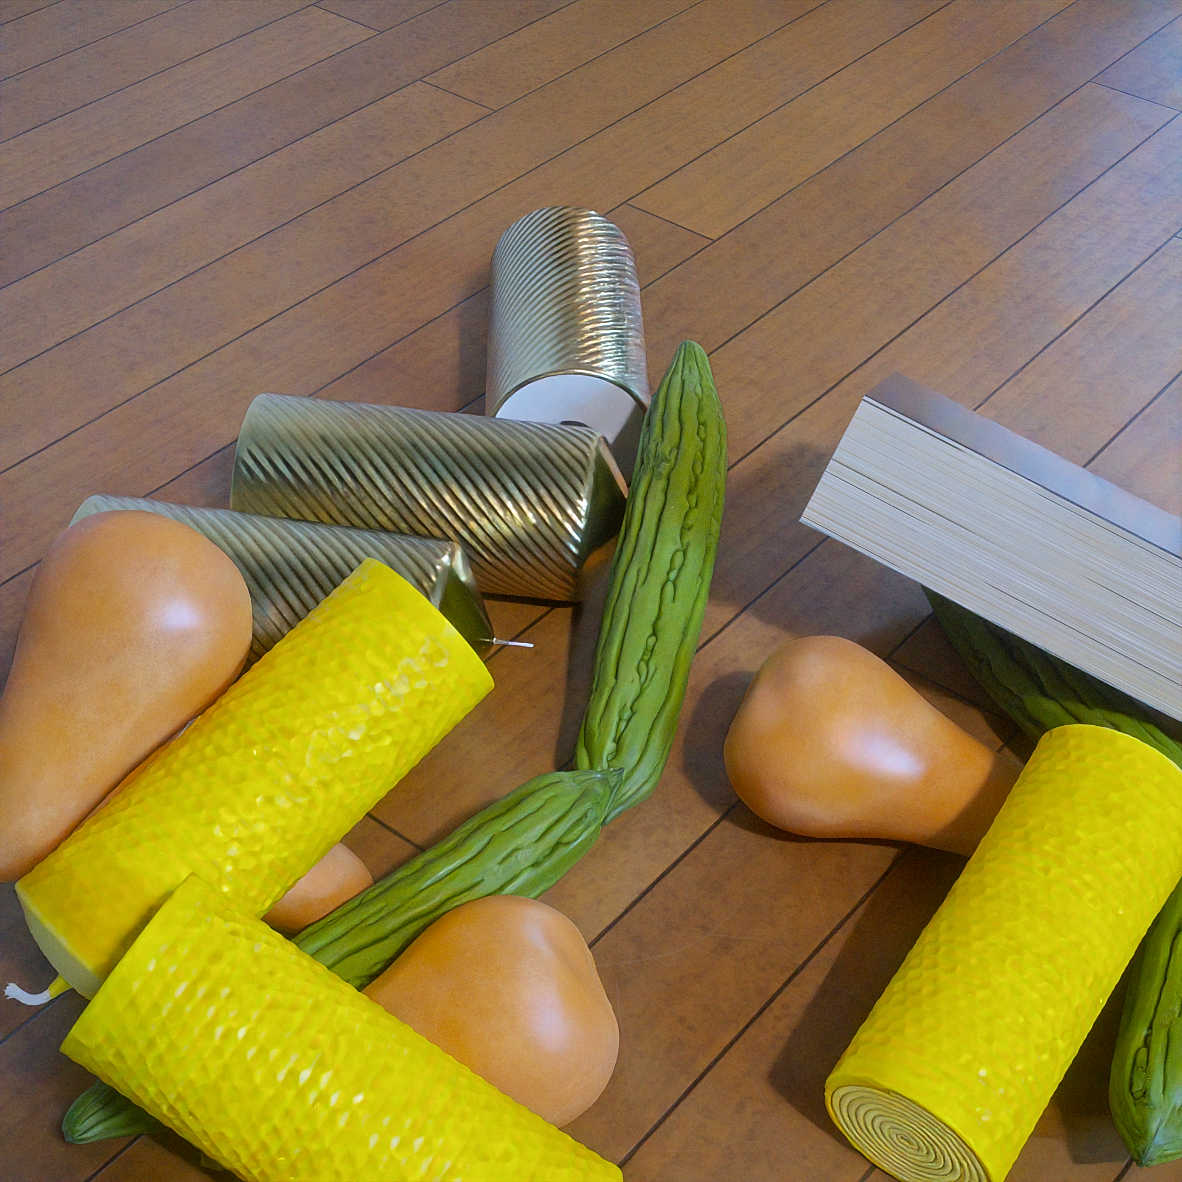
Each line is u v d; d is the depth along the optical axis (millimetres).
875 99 1070
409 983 537
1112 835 565
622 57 1102
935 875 644
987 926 548
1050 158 1023
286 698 552
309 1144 476
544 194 982
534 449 710
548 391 749
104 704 549
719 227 961
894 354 879
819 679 619
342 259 930
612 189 987
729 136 1033
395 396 845
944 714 702
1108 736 585
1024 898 552
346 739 551
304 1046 479
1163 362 879
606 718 652
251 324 886
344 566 656
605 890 636
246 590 573
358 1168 476
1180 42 1133
